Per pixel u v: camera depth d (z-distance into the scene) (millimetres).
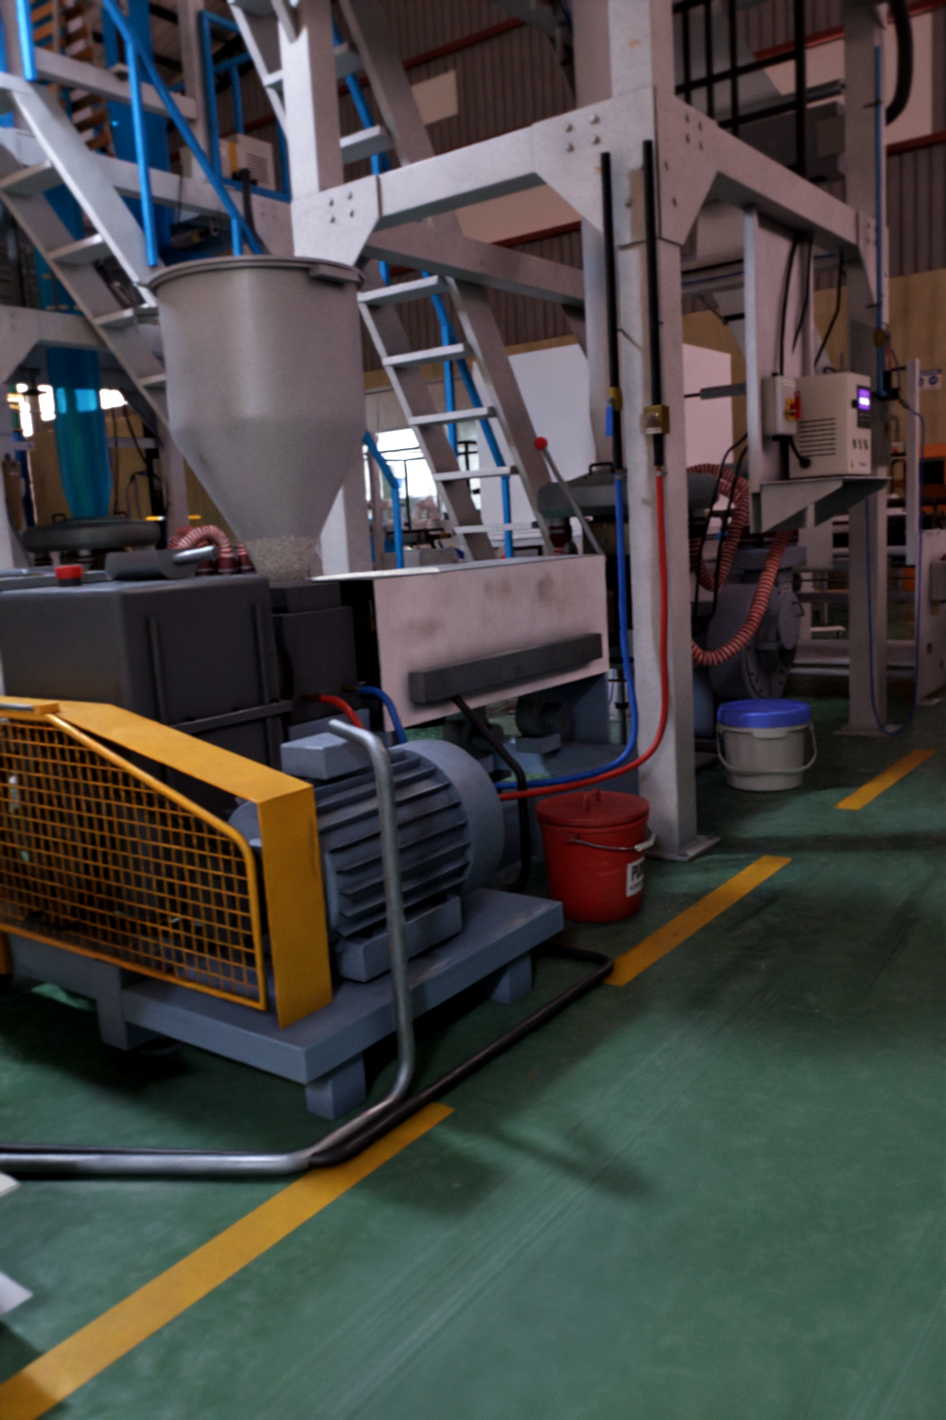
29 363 5455
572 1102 1783
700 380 6102
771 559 3900
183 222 5843
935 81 11107
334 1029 1739
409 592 2791
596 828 2510
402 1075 1801
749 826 3295
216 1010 1836
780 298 3667
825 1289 1314
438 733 5139
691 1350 1231
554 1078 1864
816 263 4320
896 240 11592
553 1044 1987
